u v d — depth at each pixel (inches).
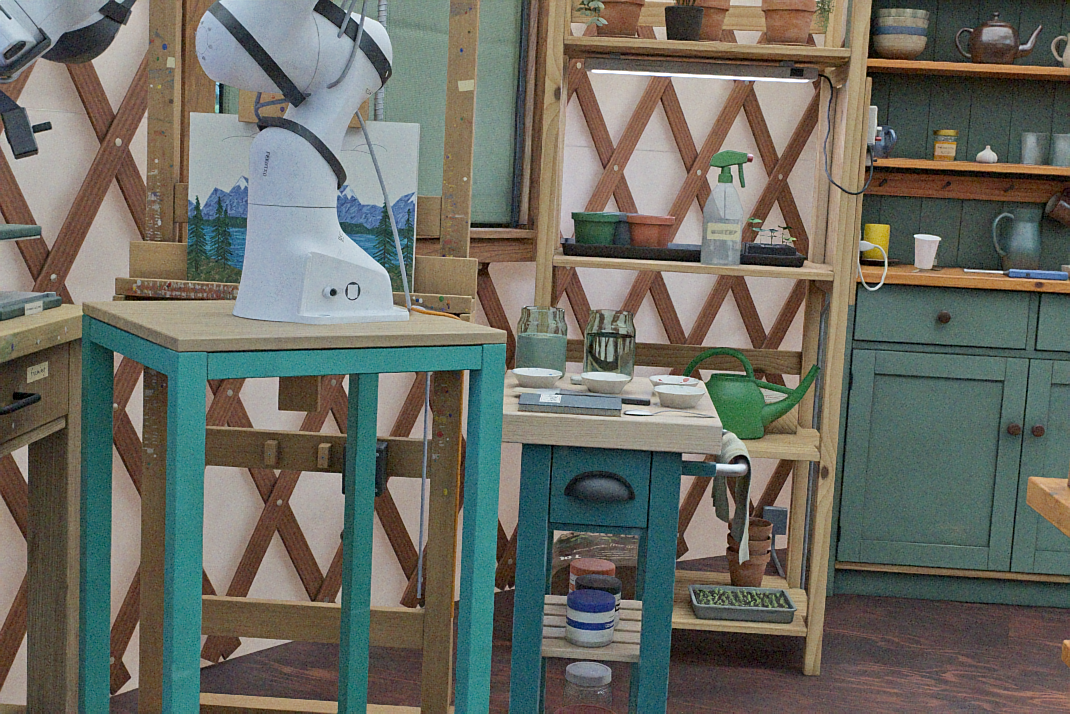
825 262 142.33
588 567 94.46
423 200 101.40
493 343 70.74
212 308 74.56
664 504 83.32
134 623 118.33
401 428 139.72
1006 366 153.16
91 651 76.22
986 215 166.95
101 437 74.98
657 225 132.38
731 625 131.79
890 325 153.24
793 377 174.53
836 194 137.84
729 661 134.78
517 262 149.39
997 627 149.39
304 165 70.01
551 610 94.03
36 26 52.72
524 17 144.77
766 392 144.36
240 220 100.27
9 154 105.16
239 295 71.69
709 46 125.51
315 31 69.51
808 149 171.19
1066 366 152.83
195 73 115.90
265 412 129.01
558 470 83.35
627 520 83.51
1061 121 165.21
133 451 116.74
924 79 165.42
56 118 108.34
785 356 145.08
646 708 84.88
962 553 155.88
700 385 96.39
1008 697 128.94
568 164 152.14
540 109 145.56
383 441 103.68
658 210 160.61
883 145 160.05
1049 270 167.36
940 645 142.59
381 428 139.82
